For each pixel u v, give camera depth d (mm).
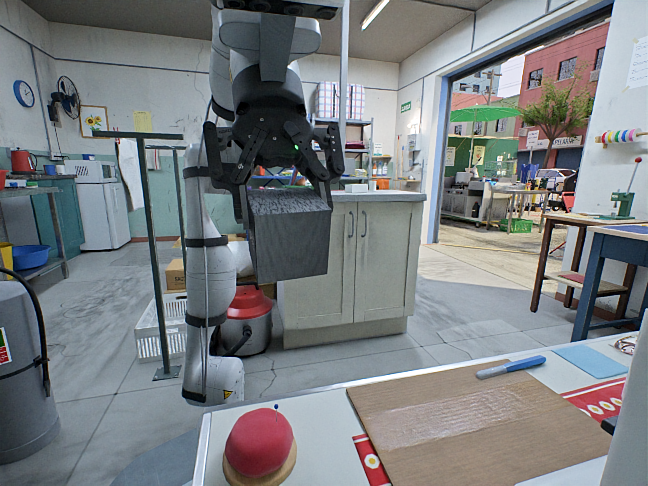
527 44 2925
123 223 3996
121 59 3801
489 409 346
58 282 2735
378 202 1632
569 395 375
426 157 4159
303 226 263
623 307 1998
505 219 5474
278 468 267
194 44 3969
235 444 265
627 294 1979
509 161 5600
